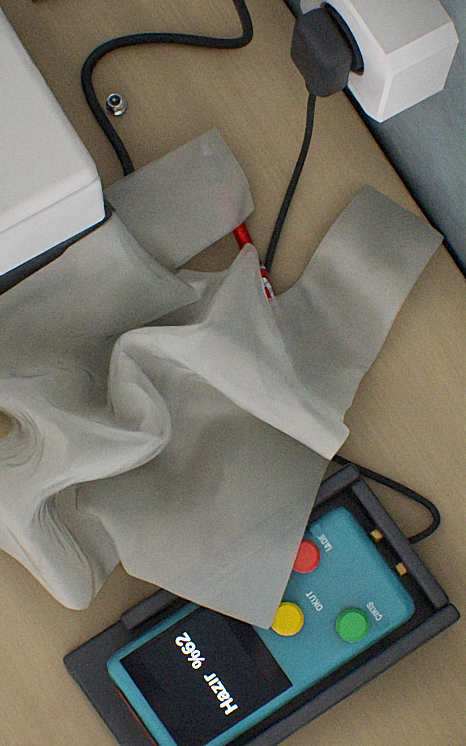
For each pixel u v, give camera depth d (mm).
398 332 1121
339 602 1044
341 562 1049
